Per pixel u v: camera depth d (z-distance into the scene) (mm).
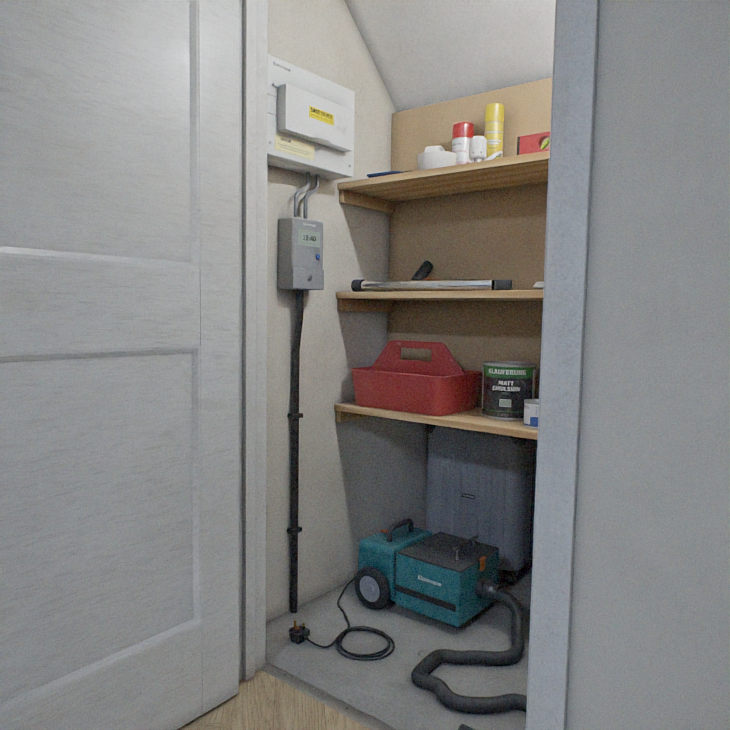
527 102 1859
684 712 884
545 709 1002
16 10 1029
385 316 2214
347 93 1842
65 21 1091
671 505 880
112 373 1203
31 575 1108
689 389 857
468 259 2010
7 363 1054
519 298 1651
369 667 1630
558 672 984
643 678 917
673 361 868
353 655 1680
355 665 1638
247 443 1514
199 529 1378
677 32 842
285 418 1862
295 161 1700
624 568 925
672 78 849
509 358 1940
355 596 2036
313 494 1981
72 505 1158
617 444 921
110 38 1156
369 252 2120
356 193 2018
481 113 1953
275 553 1866
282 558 1891
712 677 859
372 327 2160
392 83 2105
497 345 1963
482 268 1981
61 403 1130
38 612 1122
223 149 1359
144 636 1296
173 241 1288
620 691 939
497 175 1738
